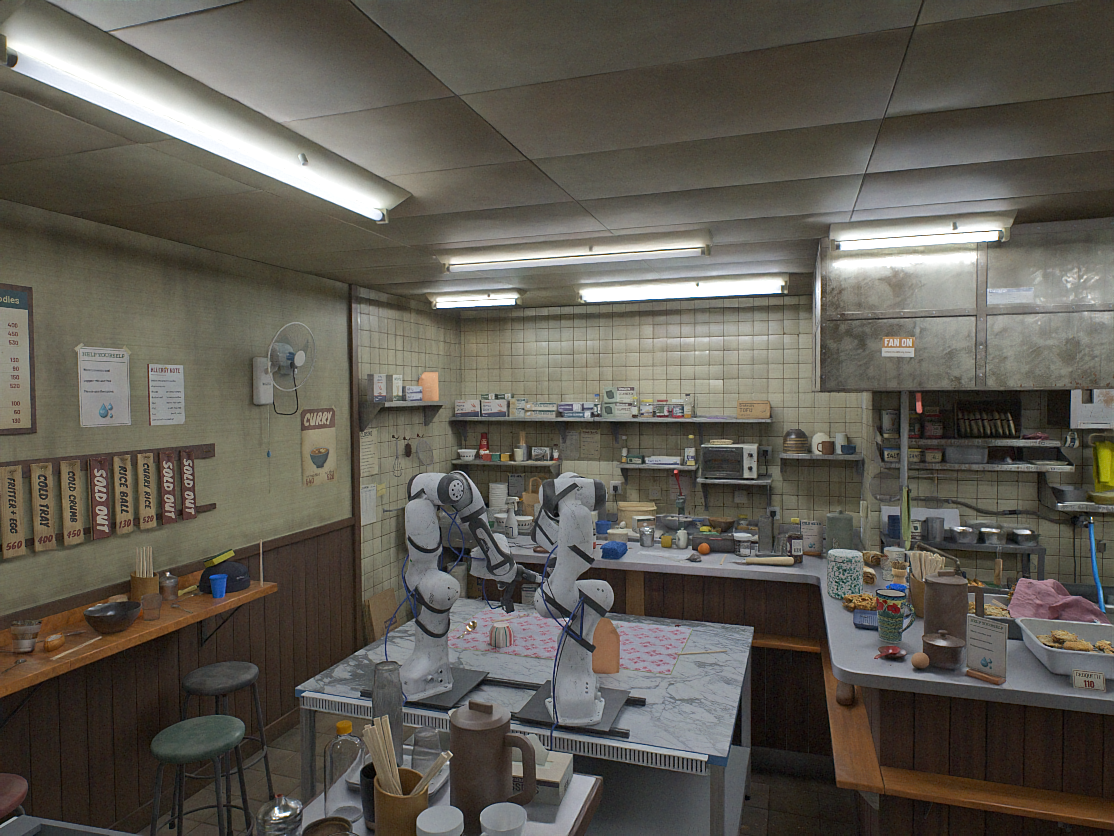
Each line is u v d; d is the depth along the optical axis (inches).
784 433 192.32
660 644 112.19
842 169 82.75
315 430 154.00
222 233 113.37
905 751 82.12
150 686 114.62
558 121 67.57
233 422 131.47
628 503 198.81
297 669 148.83
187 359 121.39
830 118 67.22
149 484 113.02
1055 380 108.91
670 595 133.78
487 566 101.12
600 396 208.11
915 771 81.54
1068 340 108.21
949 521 157.68
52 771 99.44
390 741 51.66
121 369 109.32
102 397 106.29
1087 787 76.54
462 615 127.62
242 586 118.79
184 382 120.81
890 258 115.56
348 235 115.41
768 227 111.52
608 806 102.78
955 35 51.75
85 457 103.20
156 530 115.61
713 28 50.49
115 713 108.70
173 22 49.21
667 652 108.72
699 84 59.65
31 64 49.11
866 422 175.49
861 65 56.35
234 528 131.82
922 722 81.42
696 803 103.40
